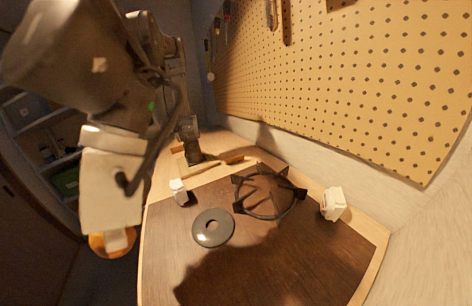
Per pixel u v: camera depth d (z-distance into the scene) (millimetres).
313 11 144
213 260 164
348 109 181
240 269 150
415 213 100
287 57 254
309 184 308
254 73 394
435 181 73
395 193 136
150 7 606
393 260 89
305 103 266
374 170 171
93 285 382
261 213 245
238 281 134
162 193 322
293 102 298
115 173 57
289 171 371
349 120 186
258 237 198
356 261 120
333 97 199
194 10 727
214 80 783
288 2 170
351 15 99
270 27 212
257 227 217
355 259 123
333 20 127
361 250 131
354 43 121
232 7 327
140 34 68
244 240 195
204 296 114
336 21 124
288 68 267
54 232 412
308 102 258
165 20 742
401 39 63
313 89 233
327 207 190
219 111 890
